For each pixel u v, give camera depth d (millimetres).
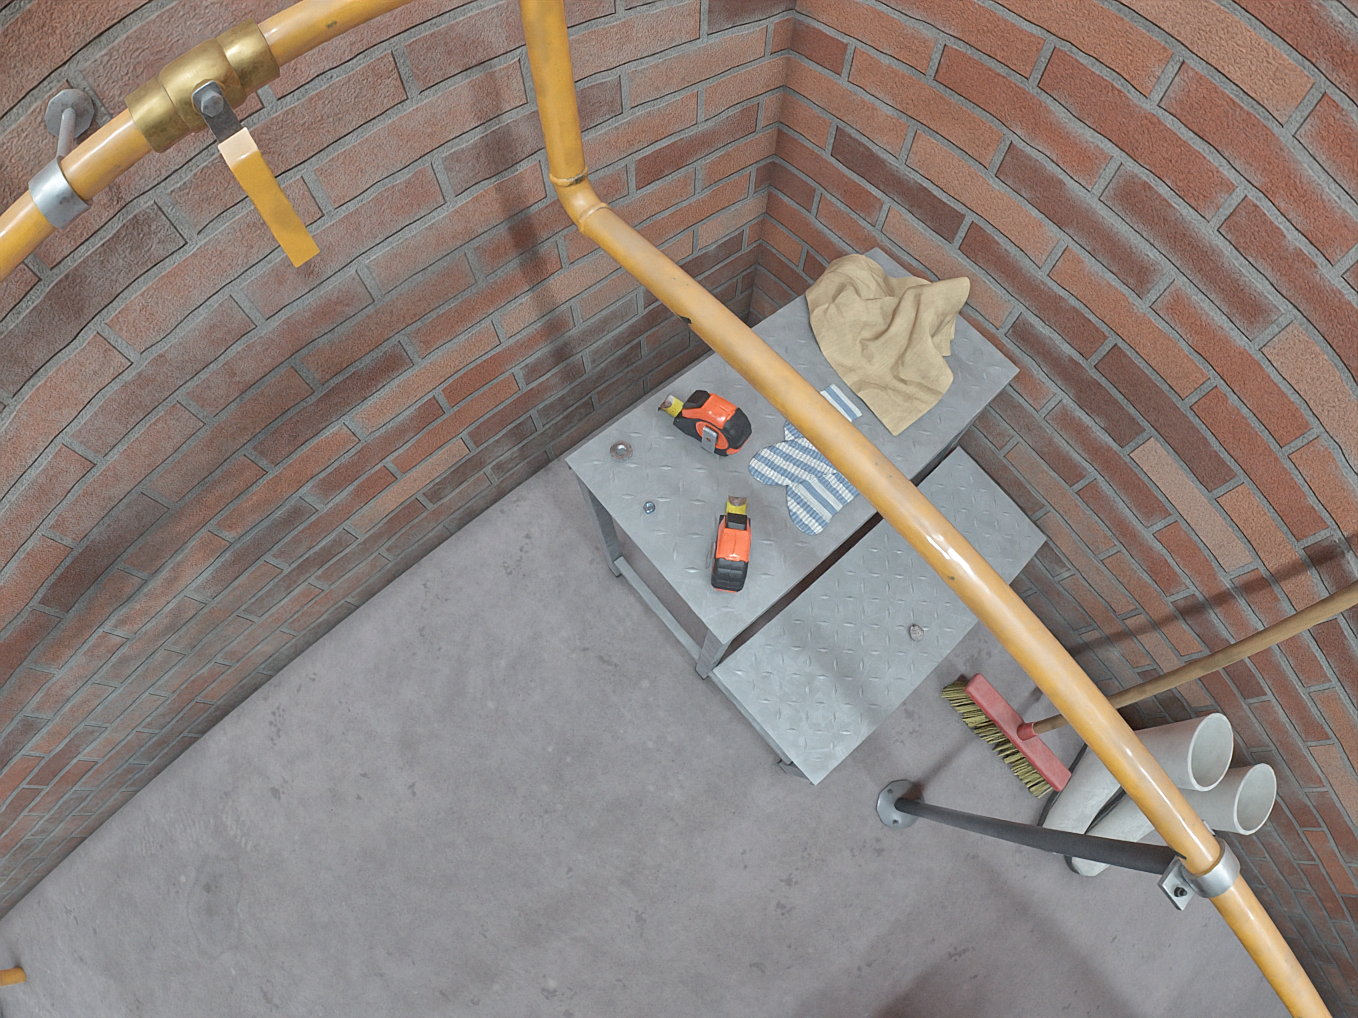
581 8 531
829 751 856
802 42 743
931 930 941
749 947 944
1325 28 227
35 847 786
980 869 983
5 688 547
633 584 1097
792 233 1083
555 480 1293
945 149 697
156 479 596
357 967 901
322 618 1109
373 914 949
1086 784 960
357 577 1099
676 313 502
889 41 637
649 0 570
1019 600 393
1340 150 286
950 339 821
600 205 528
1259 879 849
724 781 1067
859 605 940
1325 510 489
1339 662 536
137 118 219
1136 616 904
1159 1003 813
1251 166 380
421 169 577
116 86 286
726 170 928
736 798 1054
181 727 980
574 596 1200
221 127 251
